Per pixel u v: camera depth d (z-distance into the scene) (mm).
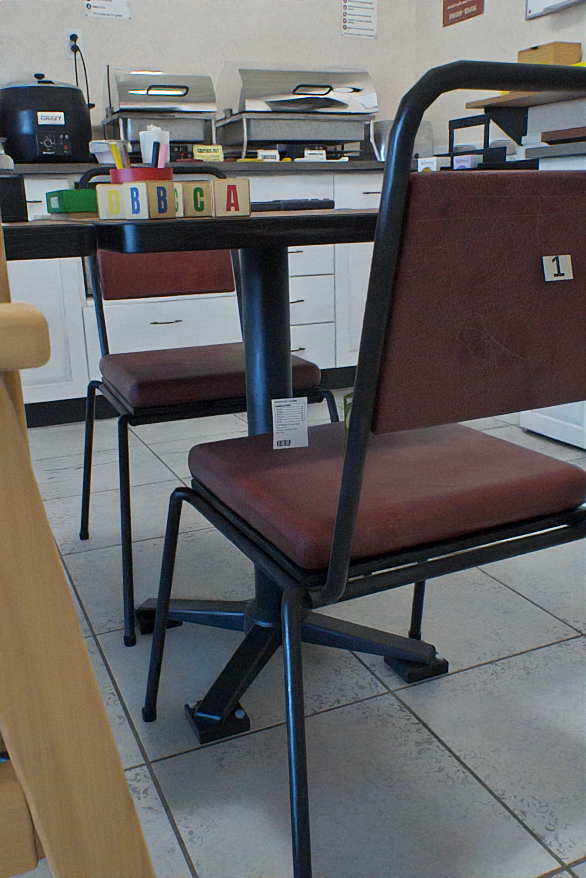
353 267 3253
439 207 604
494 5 3298
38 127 2915
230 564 1788
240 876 954
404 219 603
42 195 2721
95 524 2039
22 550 325
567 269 683
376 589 811
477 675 1342
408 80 3865
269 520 840
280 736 1203
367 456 986
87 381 2937
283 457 992
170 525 1087
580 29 2904
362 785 1097
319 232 888
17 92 2901
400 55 3817
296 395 1578
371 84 3321
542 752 1151
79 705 352
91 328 2895
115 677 1369
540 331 714
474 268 647
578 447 2543
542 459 954
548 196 643
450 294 649
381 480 899
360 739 1191
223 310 3077
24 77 3208
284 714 1256
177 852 993
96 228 914
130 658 1425
